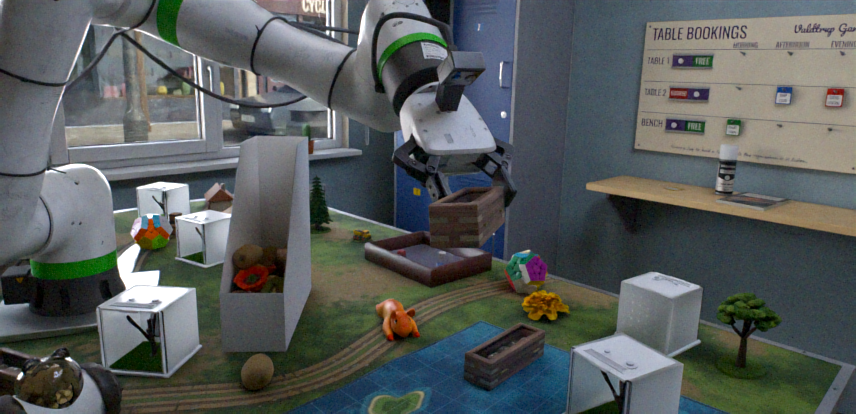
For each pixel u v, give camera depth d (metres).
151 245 1.424
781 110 2.233
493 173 0.709
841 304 2.200
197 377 0.853
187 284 1.213
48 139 0.846
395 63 0.741
